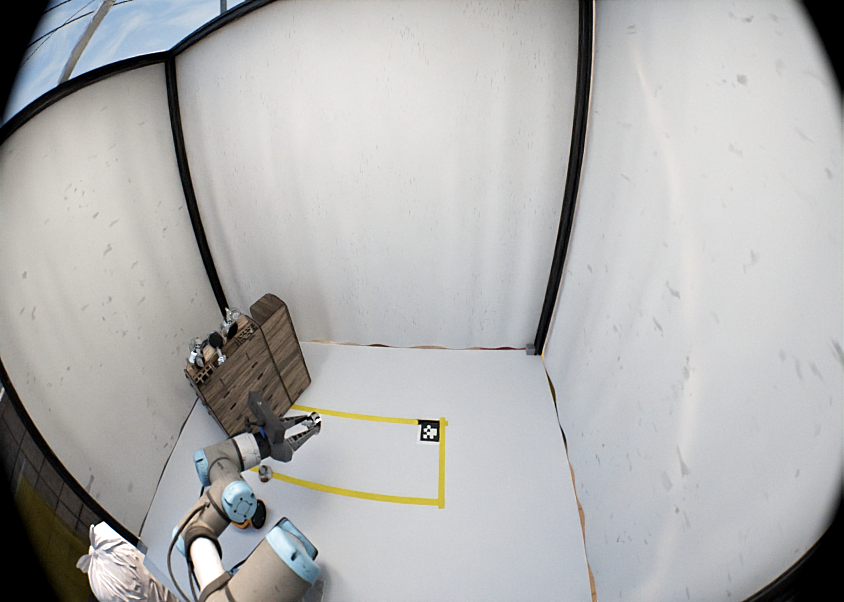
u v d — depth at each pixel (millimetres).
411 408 848
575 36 512
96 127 289
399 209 790
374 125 675
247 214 809
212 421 751
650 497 325
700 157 254
